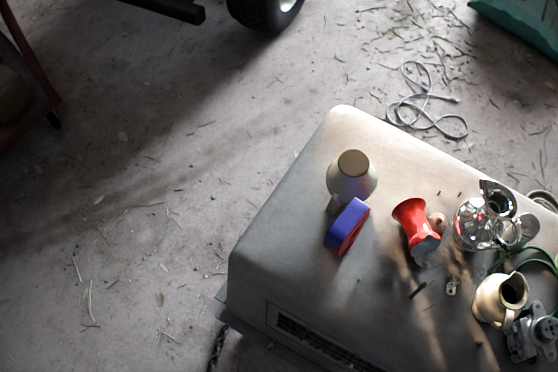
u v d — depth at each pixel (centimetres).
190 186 160.7
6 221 152.2
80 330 134.0
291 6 190.0
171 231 152.3
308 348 96.5
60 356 129.1
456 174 92.4
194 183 161.4
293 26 200.7
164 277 144.3
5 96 141.9
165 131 171.9
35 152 167.4
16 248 147.0
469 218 76.9
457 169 93.0
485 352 74.1
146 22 203.0
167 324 136.6
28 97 153.5
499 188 72.0
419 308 78.7
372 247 84.5
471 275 81.5
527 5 183.9
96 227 152.1
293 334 95.4
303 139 170.8
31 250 147.0
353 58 191.3
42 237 149.6
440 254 83.7
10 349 128.5
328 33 198.7
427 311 78.3
